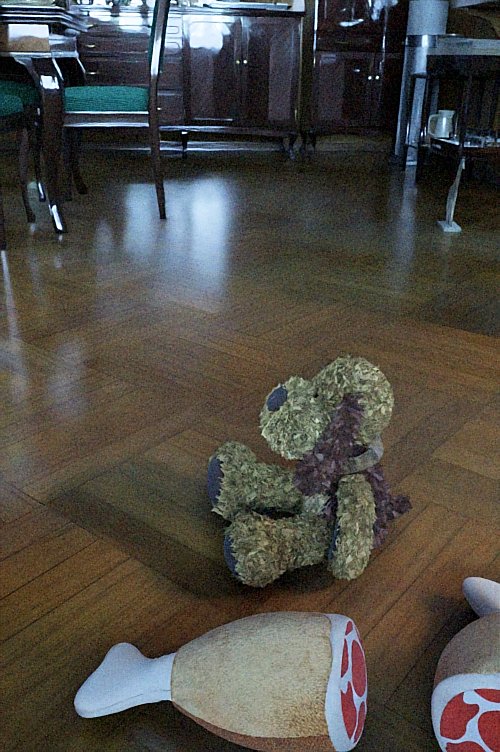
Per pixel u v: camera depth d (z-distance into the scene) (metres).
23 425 1.313
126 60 4.473
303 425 0.909
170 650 0.823
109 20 4.371
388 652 0.826
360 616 0.879
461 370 1.586
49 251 2.470
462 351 1.690
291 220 3.020
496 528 1.050
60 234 2.705
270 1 4.919
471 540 1.023
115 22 4.379
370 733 0.726
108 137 5.156
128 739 0.715
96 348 1.663
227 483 1.026
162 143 5.208
